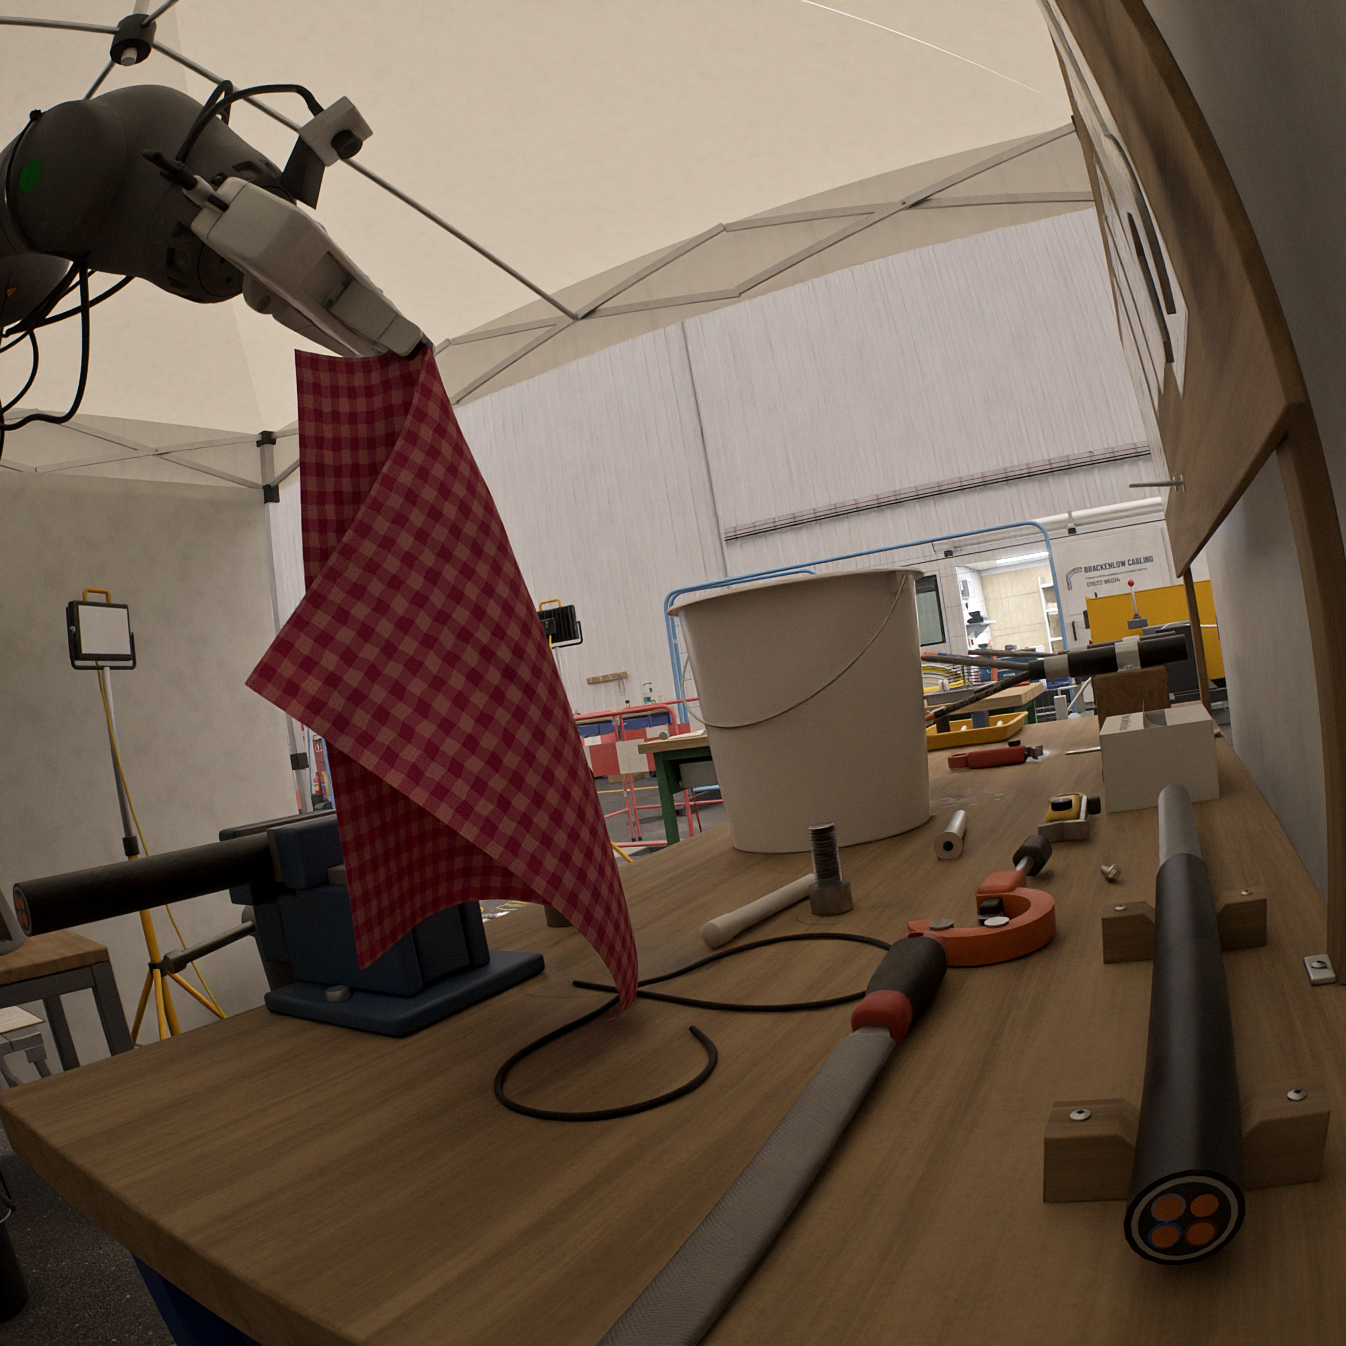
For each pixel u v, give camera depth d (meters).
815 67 1.729
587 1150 0.323
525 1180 0.301
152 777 2.632
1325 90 0.247
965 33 1.531
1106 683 0.966
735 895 0.746
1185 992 0.266
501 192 2.133
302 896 0.557
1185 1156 0.170
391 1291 0.226
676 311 2.369
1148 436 1.338
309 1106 0.383
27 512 2.305
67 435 2.505
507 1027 0.486
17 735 2.219
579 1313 0.213
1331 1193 0.173
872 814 0.872
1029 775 1.110
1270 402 0.283
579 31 1.646
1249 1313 0.142
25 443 2.358
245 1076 0.425
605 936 0.431
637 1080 0.390
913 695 0.904
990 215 1.926
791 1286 0.214
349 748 0.382
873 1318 0.191
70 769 2.369
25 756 2.235
